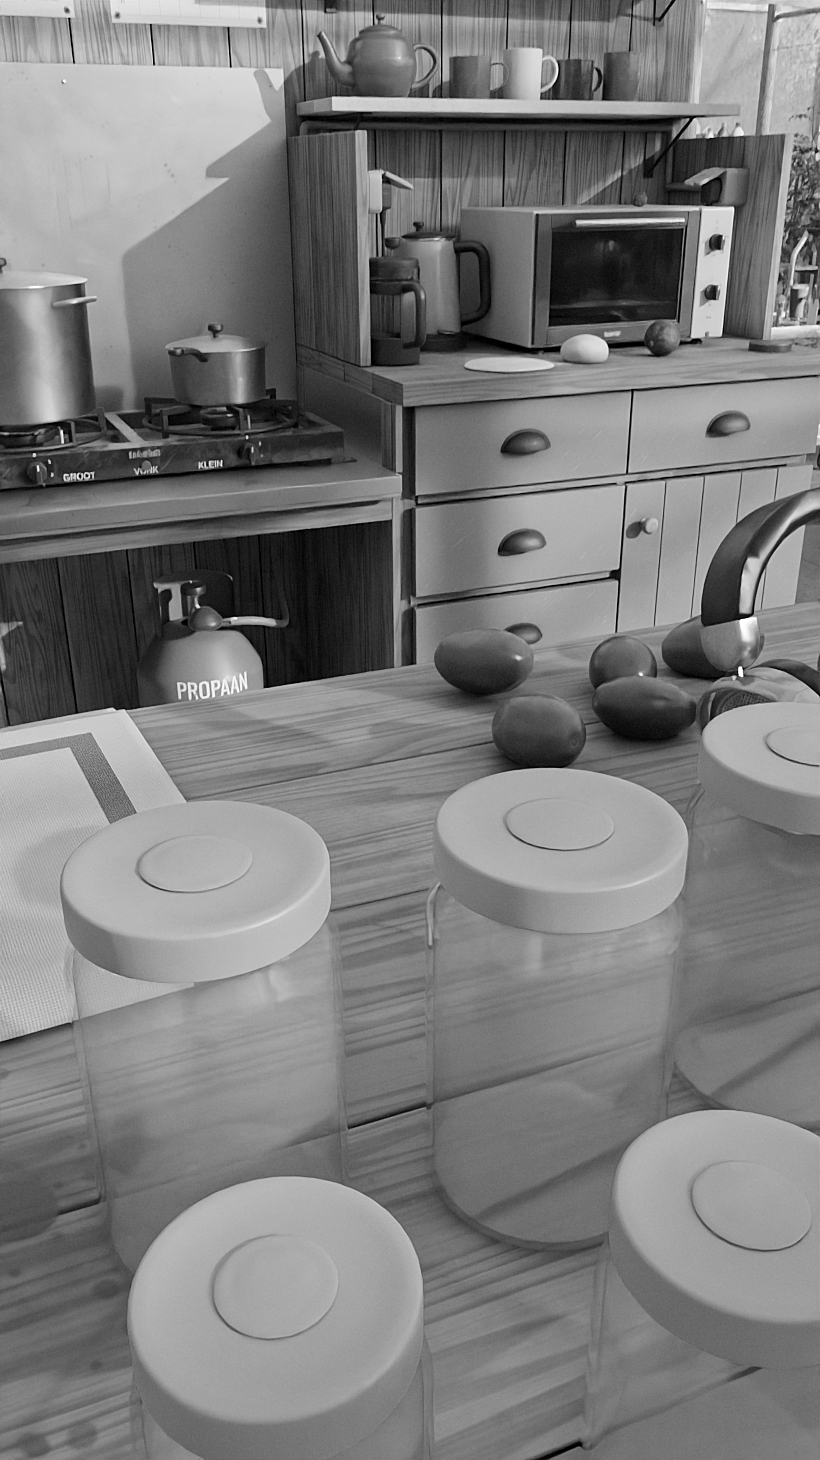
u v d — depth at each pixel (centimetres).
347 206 218.5
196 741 81.7
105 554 261.6
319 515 216.8
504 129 257.6
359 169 212.2
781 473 249.5
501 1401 37.6
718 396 236.4
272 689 89.9
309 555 274.6
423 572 226.5
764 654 95.7
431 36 246.1
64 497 202.4
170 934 34.4
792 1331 27.4
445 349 246.8
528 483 227.7
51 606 261.5
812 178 709.9
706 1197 30.6
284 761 78.8
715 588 66.1
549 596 239.3
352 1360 26.6
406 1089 50.5
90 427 238.4
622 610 247.5
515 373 218.4
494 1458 35.9
